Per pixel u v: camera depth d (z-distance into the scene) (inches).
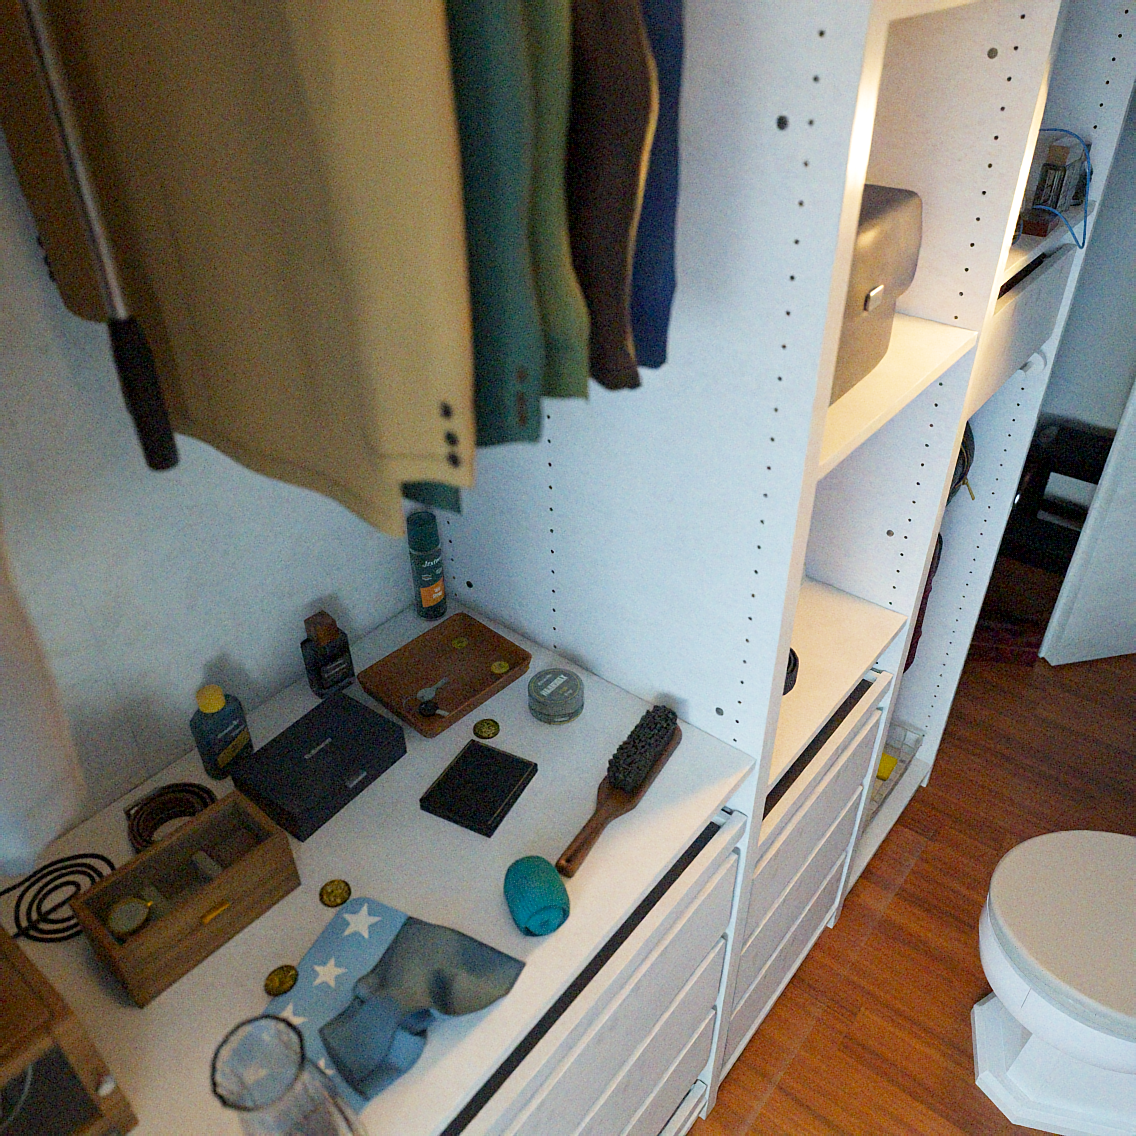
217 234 24.79
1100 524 94.95
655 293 28.14
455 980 35.80
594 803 43.90
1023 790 91.60
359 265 21.26
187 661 44.79
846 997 74.87
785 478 37.30
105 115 25.08
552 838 42.32
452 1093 33.37
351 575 51.38
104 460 37.89
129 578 40.73
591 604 48.57
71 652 39.82
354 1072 33.71
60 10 24.24
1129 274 106.48
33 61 26.28
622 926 44.03
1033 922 59.76
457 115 20.25
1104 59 56.50
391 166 19.14
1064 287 63.15
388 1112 32.87
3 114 28.95
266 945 38.17
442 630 53.00
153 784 45.14
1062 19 41.55
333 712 46.37
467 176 21.00
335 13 18.34
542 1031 40.02
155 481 40.03
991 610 114.19
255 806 39.67
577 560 47.65
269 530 45.82
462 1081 33.71
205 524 42.80
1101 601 100.83
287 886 39.78
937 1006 74.12
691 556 42.51
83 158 22.65
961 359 50.64
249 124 22.46
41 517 36.69
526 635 53.51
